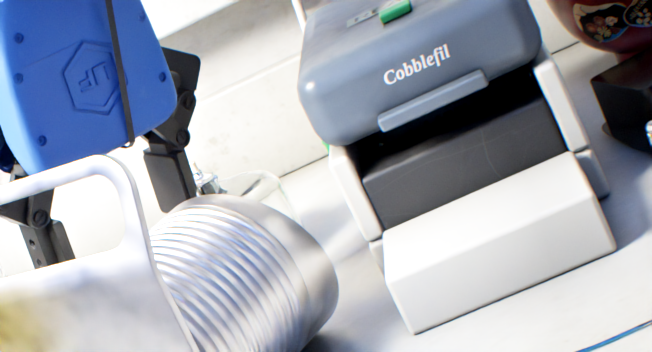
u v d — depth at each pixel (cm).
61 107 75.7
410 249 74.7
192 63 82.7
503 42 74.4
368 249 88.5
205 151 112.7
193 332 67.8
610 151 82.7
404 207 78.7
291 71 109.2
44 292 69.2
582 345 63.6
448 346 70.6
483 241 71.1
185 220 74.1
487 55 74.8
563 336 65.3
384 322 77.2
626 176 78.2
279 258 73.3
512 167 76.9
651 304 63.7
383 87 76.3
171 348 66.4
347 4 88.9
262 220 74.2
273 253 73.2
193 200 76.5
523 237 70.7
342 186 78.7
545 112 75.5
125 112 77.7
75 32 75.3
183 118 82.7
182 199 83.3
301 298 73.9
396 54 75.6
